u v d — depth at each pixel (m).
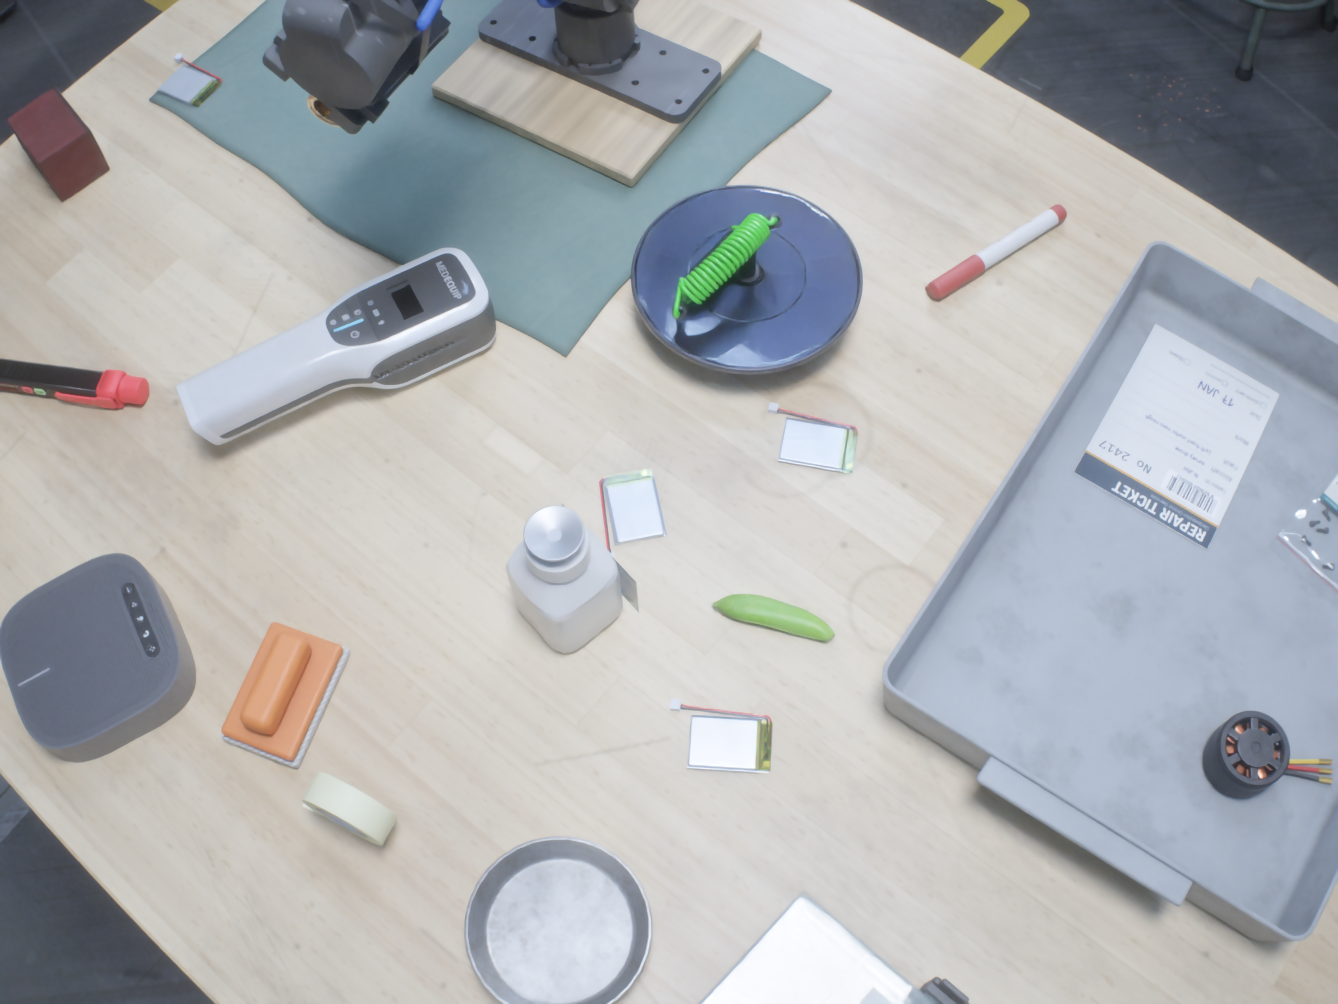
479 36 1.041
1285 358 0.885
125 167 1.016
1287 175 2.075
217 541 0.861
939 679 0.801
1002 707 0.791
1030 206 0.968
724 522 0.857
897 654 0.760
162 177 1.008
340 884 0.758
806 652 0.816
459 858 0.764
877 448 0.878
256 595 0.843
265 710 0.770
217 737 0.800
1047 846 0.756
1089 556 0.834
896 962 0.729
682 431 0.888
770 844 0.763
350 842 0.769
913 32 2.223
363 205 0.981
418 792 0.782
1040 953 0.727
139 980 1.545
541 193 0.982
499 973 0.723
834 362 0.909
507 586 0.841
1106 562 0.832
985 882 0.748
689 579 0.840
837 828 0.766
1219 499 0.848
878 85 1.027
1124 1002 0.712
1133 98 2.153
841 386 0.901
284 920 0.748
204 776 0.789
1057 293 0.932
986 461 0.872
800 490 0.866
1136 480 0.857
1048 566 0.832
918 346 0.914
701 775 0.783
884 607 0.828
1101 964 0.722
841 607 0.828
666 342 0.871
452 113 1.022
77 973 1.548
